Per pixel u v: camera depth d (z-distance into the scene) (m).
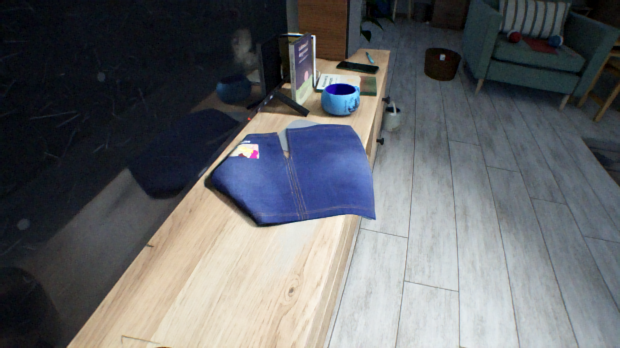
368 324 0.915
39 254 0.260
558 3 1.871
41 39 0.227
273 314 0.398
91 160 0.307
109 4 0.283
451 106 2.043
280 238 0.500
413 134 1.758
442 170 1.495
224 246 0.489
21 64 0.217
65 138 0.271
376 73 1.054
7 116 0.215
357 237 1.191
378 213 1.284
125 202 0.369
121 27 0.306
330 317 0.785
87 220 0.314
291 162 0.651
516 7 1.943
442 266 1.066
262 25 0.644
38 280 0.262
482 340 0.843
